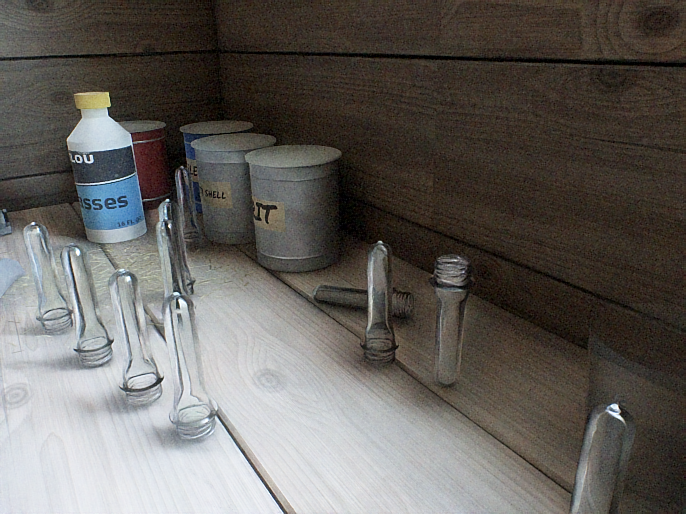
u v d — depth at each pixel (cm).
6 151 88.5
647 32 37.8
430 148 58.9
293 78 80.3
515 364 45.5
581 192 44.8
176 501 32.8
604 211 43.4
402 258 67.9
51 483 34.4
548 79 45.0
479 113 52.0
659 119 38.3
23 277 64.6
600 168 42.9
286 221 61.8
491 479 33.8
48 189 93.5
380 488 33.3
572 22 42.3
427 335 50.2
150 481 34.4
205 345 49.3
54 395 42.9
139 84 96.3
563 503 32.0
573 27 42.3
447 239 60.1
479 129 52.4
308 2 72.6
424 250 63.9
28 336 51.6
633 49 38.9
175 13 96.0
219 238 73.6
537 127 46.9
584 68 42.1
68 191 95.3
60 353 48.7
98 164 70.7
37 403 42.0
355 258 67.8
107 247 73.2
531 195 49.0
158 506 32.5
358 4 63.8
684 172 37.7
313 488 33.5
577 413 39.5
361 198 72.3
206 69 101.8
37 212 89.1
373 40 63.0
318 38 72.5
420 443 36.9
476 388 42.6
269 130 90.9
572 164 44.9
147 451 36.9
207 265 66.4
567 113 44.2
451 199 57.9
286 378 44.3
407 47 58.5
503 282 54.4
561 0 42.6
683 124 37.1
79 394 43.0
